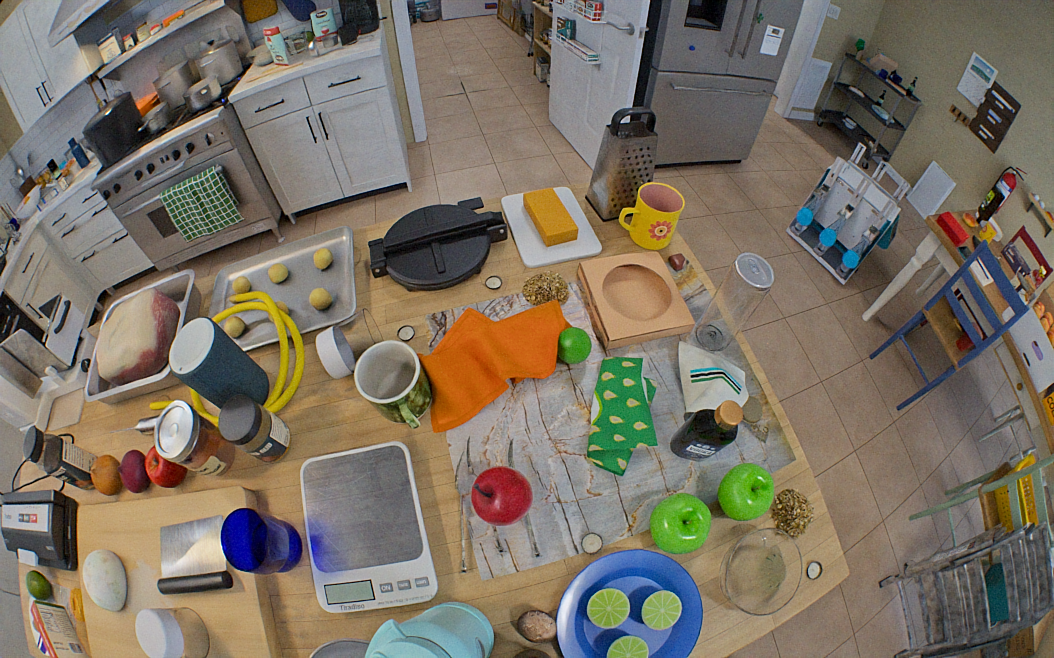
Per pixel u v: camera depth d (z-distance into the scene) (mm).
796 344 1705
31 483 385
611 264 683
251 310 661
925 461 1338
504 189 2224
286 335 591
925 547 1107
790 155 2646
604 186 737
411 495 485
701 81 1807
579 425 562
